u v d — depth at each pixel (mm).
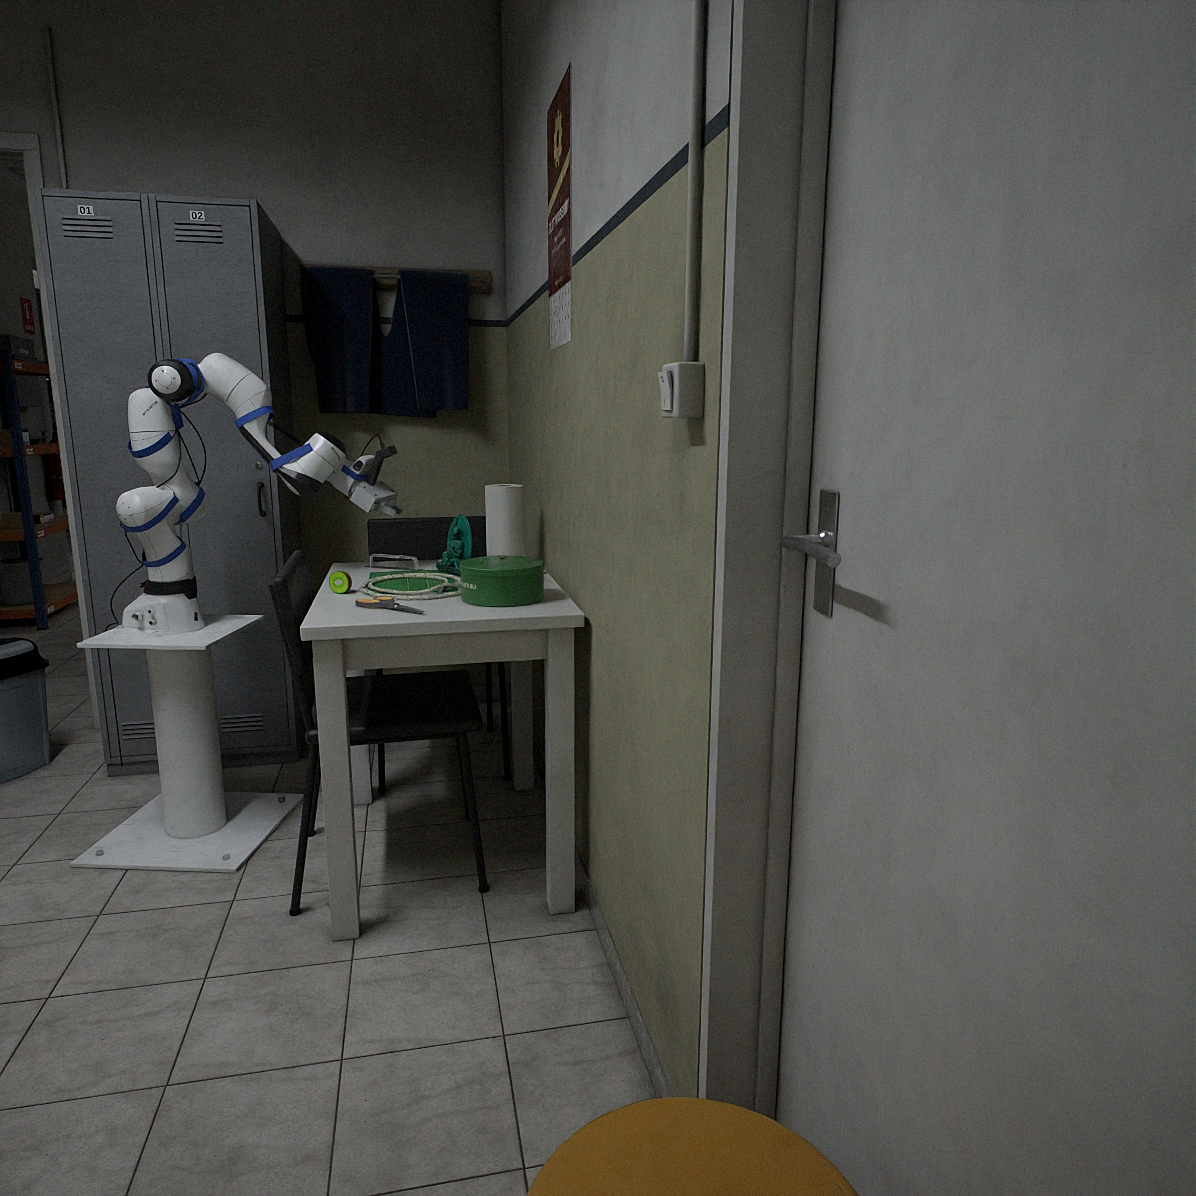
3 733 2715
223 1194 1294
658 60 1244
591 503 1836
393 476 3264
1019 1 676
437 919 2002
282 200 2994
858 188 924
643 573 1442
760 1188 861
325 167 3002
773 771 1138
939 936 833
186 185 2923
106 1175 1326
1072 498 643
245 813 2506
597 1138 920
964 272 755
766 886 1178
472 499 3345
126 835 2373
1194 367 539
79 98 2808
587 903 2054
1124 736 604
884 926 933
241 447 2658
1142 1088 601
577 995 1741
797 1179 871
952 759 801
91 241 2462
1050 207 652
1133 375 584
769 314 1019
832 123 973
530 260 2564
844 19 938
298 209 3011
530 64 2411
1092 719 632
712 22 1028
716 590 1101
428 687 2251
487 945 1904
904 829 887
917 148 816
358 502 2292
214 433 2634
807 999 1133
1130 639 596
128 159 2872
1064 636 656
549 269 2219
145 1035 1625
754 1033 1229
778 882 1171
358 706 2102
